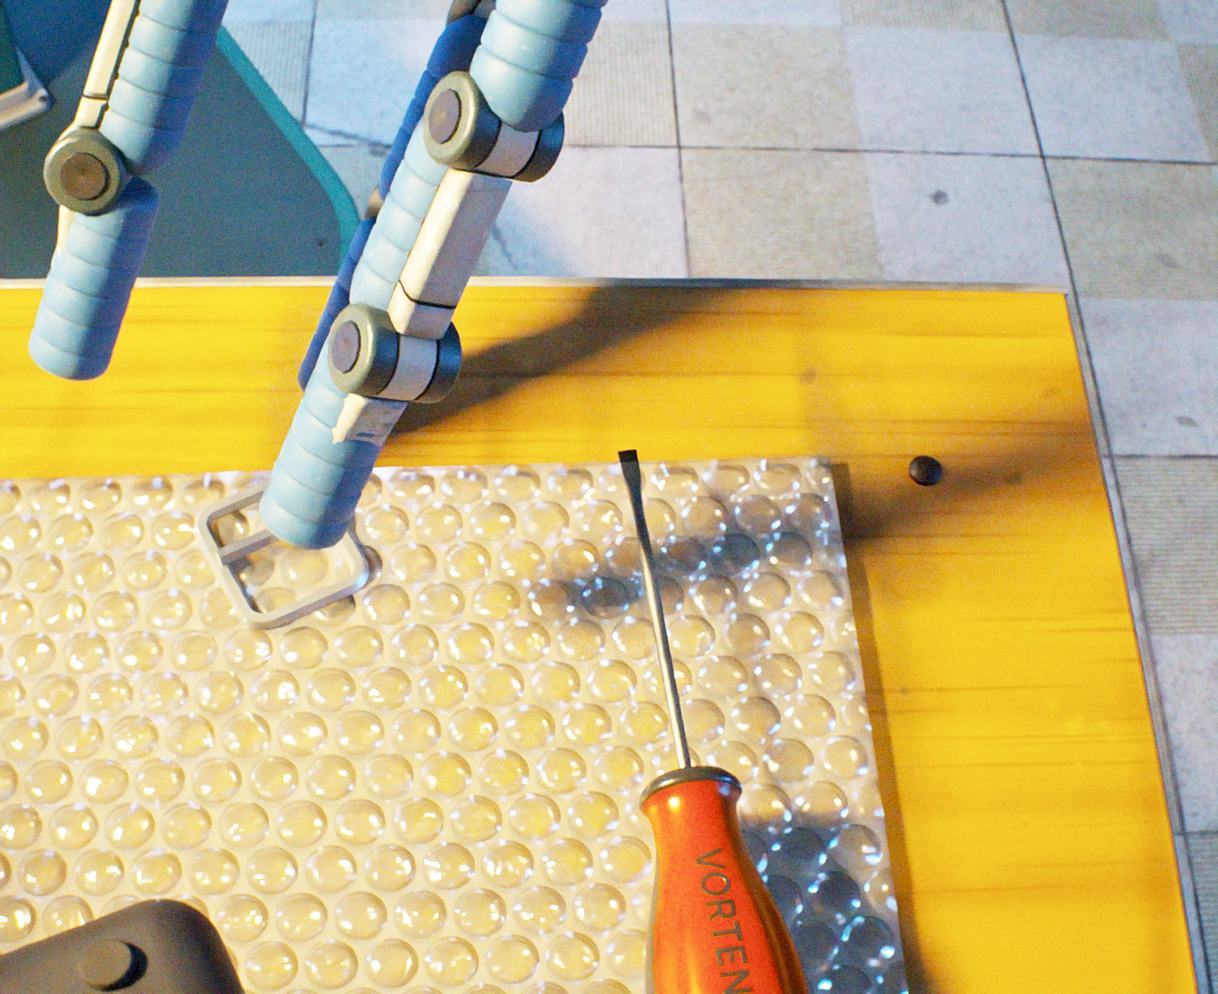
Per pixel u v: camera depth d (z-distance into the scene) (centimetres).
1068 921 33.8
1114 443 139.8
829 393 40.4
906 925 33.7
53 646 36.1
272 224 113.9
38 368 39.9
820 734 35.8
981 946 33.5
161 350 40.3
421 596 37.2
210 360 40.2
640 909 33.7
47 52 121.8
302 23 161.3
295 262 112.3
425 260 30.1
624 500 38.6
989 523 38.7
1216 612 131.8
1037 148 156.8
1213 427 141.1
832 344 41.2
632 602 37.3
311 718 35.6
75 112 118.7
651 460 39.2
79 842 33.9
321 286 41.5
